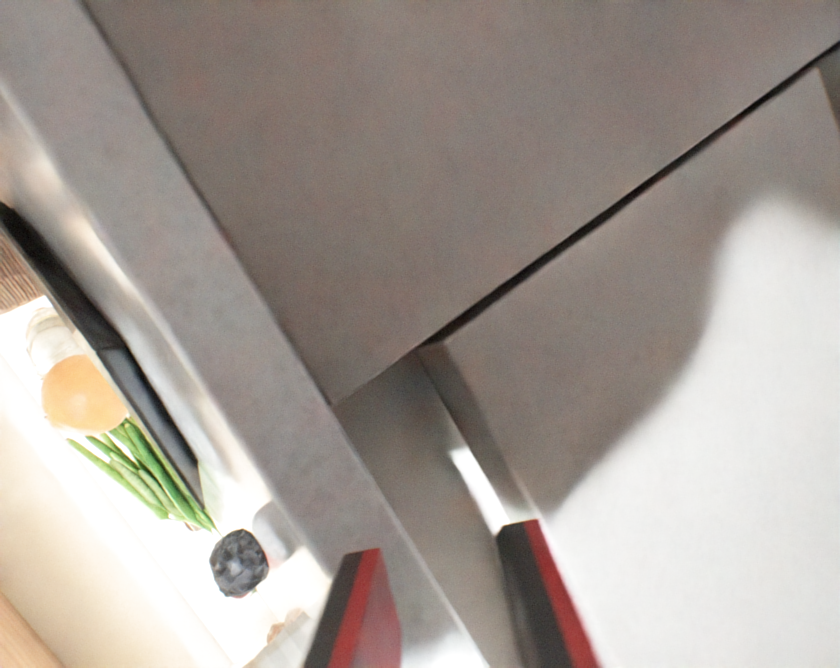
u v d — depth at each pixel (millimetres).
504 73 167
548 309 170
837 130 282
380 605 96
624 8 199
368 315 138
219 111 123
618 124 193
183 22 120
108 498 837
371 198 141
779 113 252
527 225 168
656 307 197
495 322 159
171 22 119
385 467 190
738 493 216
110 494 827
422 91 151
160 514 500
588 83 186
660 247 201
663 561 190
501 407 158
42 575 789
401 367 196
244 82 126
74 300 186
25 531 782
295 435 113
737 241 227
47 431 803
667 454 195
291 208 130
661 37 209
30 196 155
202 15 122
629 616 180
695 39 221
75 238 127
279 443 111
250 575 203
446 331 158
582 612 174
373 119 143
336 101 138
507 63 168
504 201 164
